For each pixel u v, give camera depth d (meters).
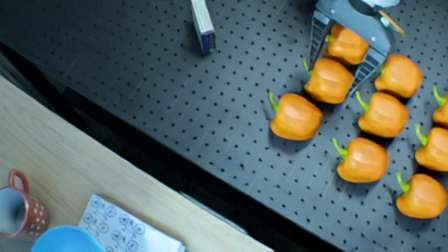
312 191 0.734
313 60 0.726
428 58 0.815
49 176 0.720
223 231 0.685
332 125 0.772
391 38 0.605
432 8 0.856
